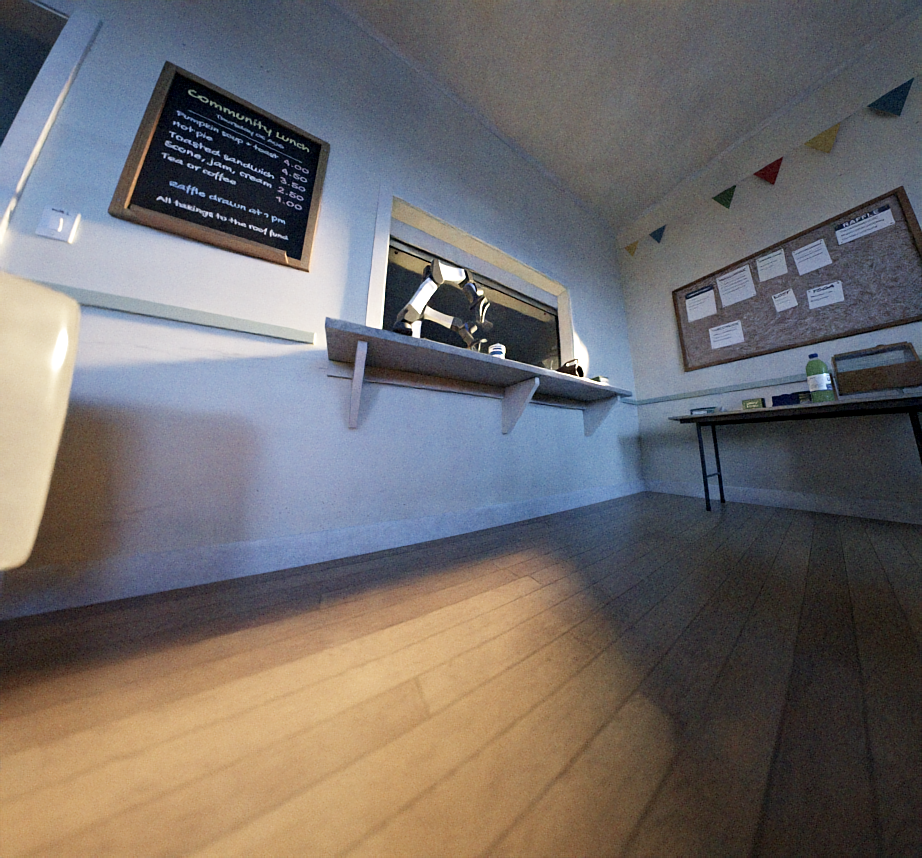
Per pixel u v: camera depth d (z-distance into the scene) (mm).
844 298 1398
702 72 1490
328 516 957
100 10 737
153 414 728
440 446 1263
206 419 797
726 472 1866
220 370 832
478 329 4920
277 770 296
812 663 434
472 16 1300
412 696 405
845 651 453
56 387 321
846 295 1392
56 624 522
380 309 1164
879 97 1266
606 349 2333
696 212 2130
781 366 1638
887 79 1254
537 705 389
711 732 335
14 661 420
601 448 2062
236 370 857
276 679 427
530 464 1588
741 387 1811
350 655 489
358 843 237
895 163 1242
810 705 359
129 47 772
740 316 1837
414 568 877
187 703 374
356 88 1255
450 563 919
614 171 2147
